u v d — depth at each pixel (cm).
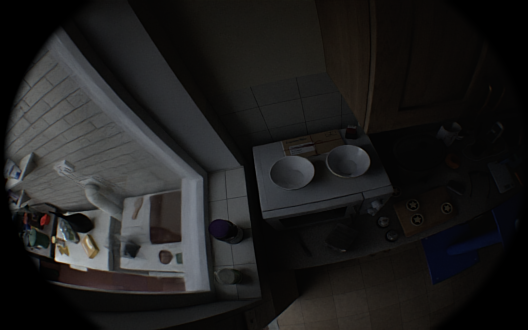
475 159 91.3
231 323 40.1
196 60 60.5
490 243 82.0
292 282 138.5
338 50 48.7
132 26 36.7
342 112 89.8
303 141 89.8
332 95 80.7
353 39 36.9
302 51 62.2
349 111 89.6
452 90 39.3
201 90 71.4
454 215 78.6
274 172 80.4
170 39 51.9
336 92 79.4
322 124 95.7
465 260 124.2
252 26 52.6
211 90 72.4
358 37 34.2
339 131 89.8
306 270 161.7
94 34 34.7
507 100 41.5
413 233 80.6
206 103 73.7
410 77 37.0
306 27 54.2
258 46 59.2
